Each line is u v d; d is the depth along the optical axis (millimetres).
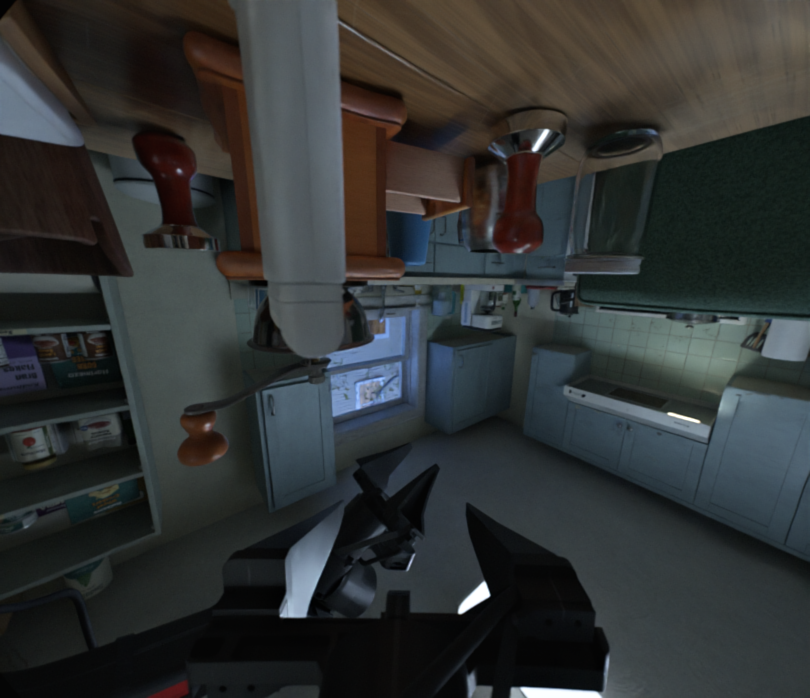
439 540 1671
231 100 167
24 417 1088
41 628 1262
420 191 242
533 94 196
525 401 2917
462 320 2247
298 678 123
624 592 1425
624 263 252
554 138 221
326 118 79
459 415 2539
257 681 123
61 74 145
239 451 1774
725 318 1737
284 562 137
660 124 234
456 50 160
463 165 254
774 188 394
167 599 1358
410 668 101
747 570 1569
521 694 1076
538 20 142
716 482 1702
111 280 1175
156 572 1476
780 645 1261
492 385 2787
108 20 151
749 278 424
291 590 145
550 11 138
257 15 70
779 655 1227
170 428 1539
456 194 257
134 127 257
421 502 380
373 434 2397
